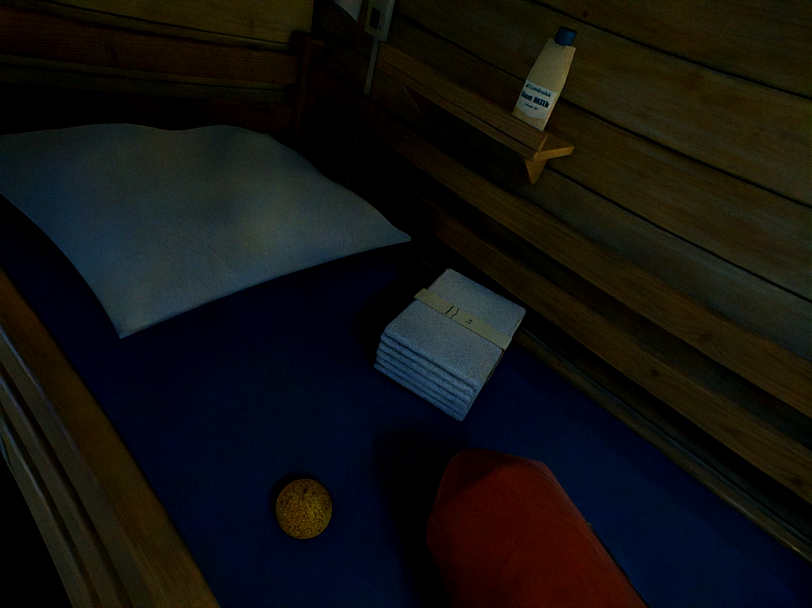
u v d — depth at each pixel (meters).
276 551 0.610
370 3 1.205
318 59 1.373
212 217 0.858
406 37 1.185
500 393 0.937
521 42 1.001
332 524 0.652
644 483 0.870
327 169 1.523
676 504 0.857
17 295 0.472
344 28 1.312
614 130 0.926
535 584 0.487
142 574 0.331
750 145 0.809
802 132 0.770
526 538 0.510
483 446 0.823
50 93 1.050
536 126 0.929
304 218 0.958
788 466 0.854
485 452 0.631
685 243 0.901
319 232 0.971
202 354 0.807
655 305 0.908
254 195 0.946
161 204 0.841
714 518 0.859
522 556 0.502
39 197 0.839
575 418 0.944
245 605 0.562
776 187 0.802
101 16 1.084
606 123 0.934
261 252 0.882
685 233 0.895
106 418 0.402
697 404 0.913
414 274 1.176
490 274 1.136
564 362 1.132
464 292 0.986
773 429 0.866
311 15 1.377
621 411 1.029
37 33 0.990
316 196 1.047
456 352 0.831
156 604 0.322
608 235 0.983
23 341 0.437
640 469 0.892
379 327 0.987
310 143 1.518
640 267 0.928
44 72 1.077
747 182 0.828
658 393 0.952
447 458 0.783
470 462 0.610
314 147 1.535
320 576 0.603
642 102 0.886
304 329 0.920
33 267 0.855
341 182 1.494
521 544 0.507
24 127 1.113
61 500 0.492
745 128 0.807
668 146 0.878
